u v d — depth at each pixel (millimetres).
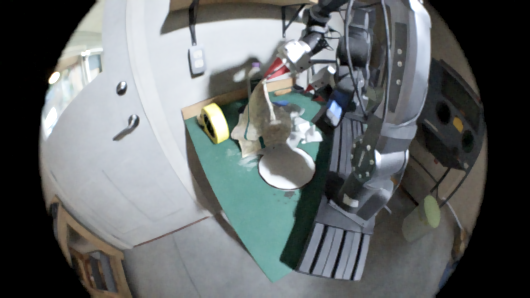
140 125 498
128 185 587
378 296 460
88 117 282
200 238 1001
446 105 414
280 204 319
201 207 1038
